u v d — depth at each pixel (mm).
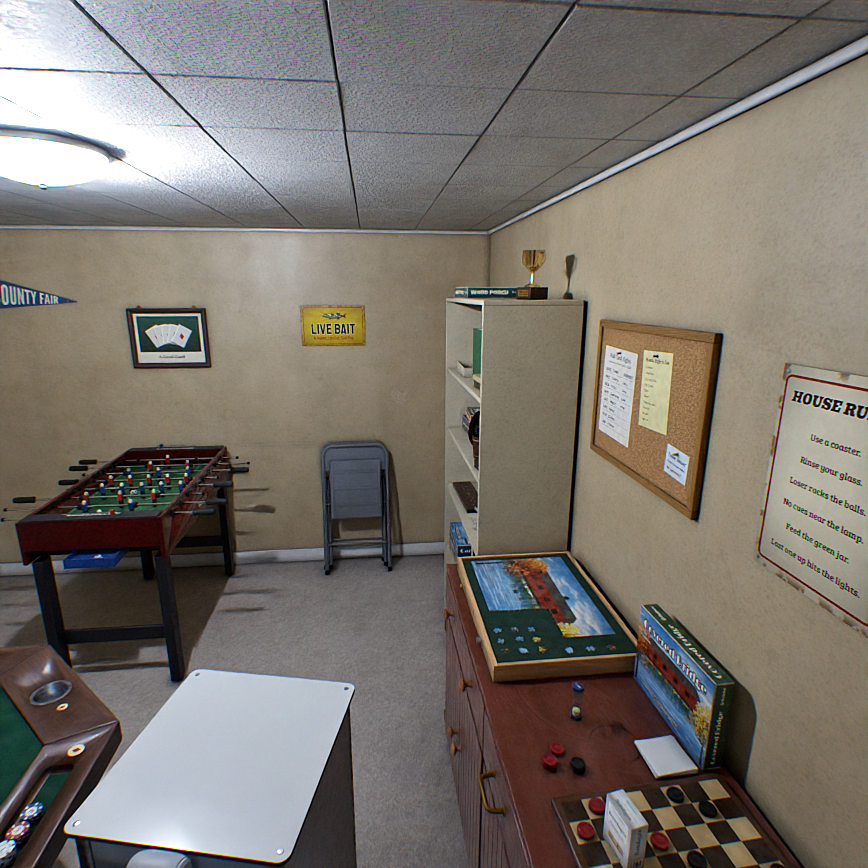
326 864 1234
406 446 3718
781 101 1007
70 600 3338
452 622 1933
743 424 1135
